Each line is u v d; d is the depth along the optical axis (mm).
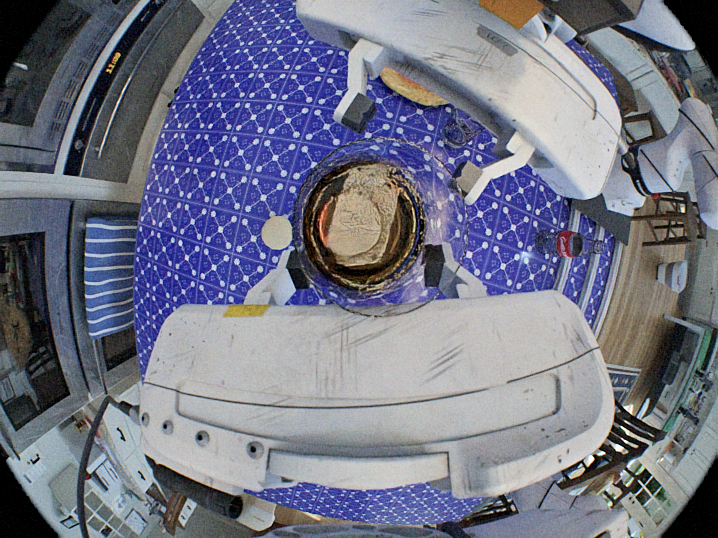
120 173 503
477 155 417
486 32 68
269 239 443
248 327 89
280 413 68
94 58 176
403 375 72
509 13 51
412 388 69
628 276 1196
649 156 201
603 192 377
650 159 201
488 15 65
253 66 400
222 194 444
